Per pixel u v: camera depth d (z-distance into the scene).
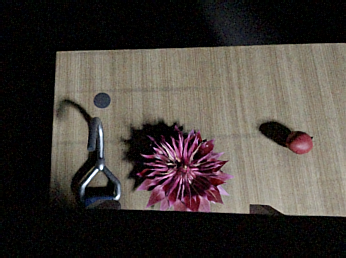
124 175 0.256
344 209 0.258
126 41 1.179
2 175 1.019
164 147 0.227
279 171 0.264
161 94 0.278
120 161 0.259
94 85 0.277
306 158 0.268
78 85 0.276
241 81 0.285
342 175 0.266
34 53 1.146
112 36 1.182
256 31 1.219
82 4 1.214
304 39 1.220
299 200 0.258
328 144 0.273
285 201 0.257
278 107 0.280
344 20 1.254
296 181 0.262
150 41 1.184
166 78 0.283
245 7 1.247
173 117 0.273
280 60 0.293
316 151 0.270
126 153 0.262
